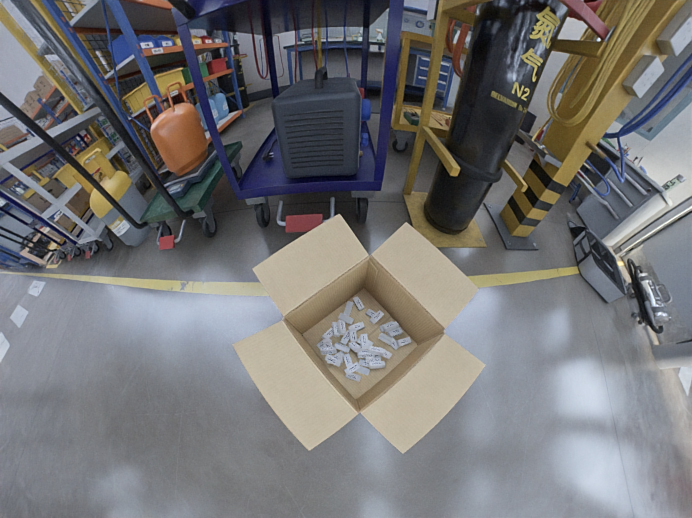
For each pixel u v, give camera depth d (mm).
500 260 725
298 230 631
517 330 564
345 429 430
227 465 308
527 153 1568
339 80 504
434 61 357
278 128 448
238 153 844
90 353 356
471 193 570
